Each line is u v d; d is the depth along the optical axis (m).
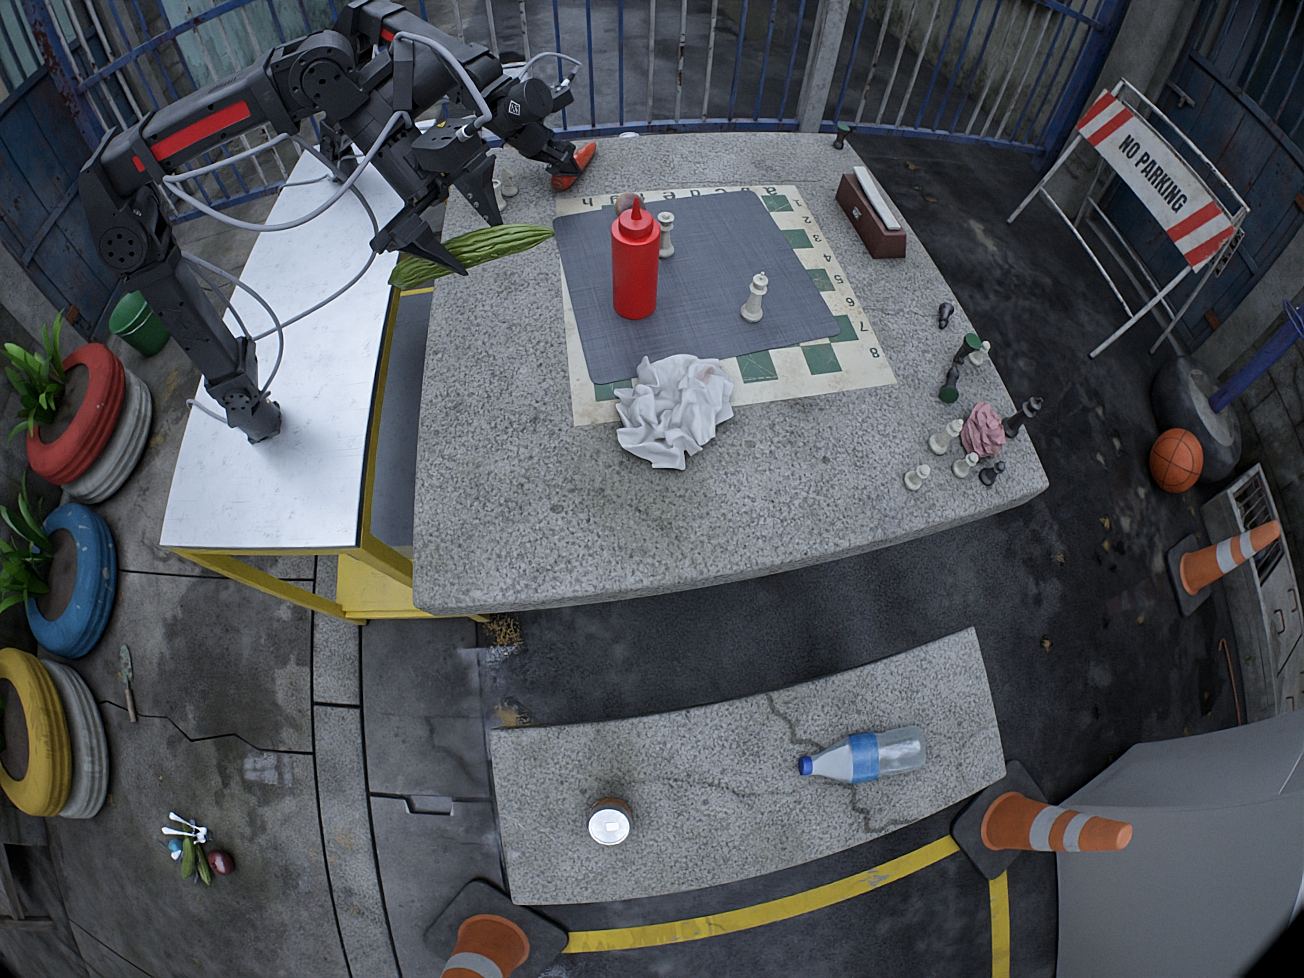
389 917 0.687
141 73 1.228
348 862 0.759
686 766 0.627
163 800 0.726
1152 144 1.180
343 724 0.963
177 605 1.069
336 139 0.839
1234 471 1.236
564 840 0.560
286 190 0.950
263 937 0.559
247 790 0.817
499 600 0.502
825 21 1.637
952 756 0.595
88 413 1.068
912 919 0.659
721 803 0.592
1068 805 0.692
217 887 0.616
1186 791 0.383
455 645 1.097
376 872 0.758
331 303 0.755
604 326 0.695
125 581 1.078
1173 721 0.778
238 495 0.570
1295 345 0.863
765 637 1.112
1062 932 0.471
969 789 0.556
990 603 1.113
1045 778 0.811
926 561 1.194
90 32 1.141
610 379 0.649
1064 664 0.983
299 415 0.640
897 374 0.656
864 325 0.702
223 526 0.544
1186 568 1.019
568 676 1.067
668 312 0.709
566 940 0.686
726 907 0.746
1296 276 0.812
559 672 1.072
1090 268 1.878
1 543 0.742
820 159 0.941
